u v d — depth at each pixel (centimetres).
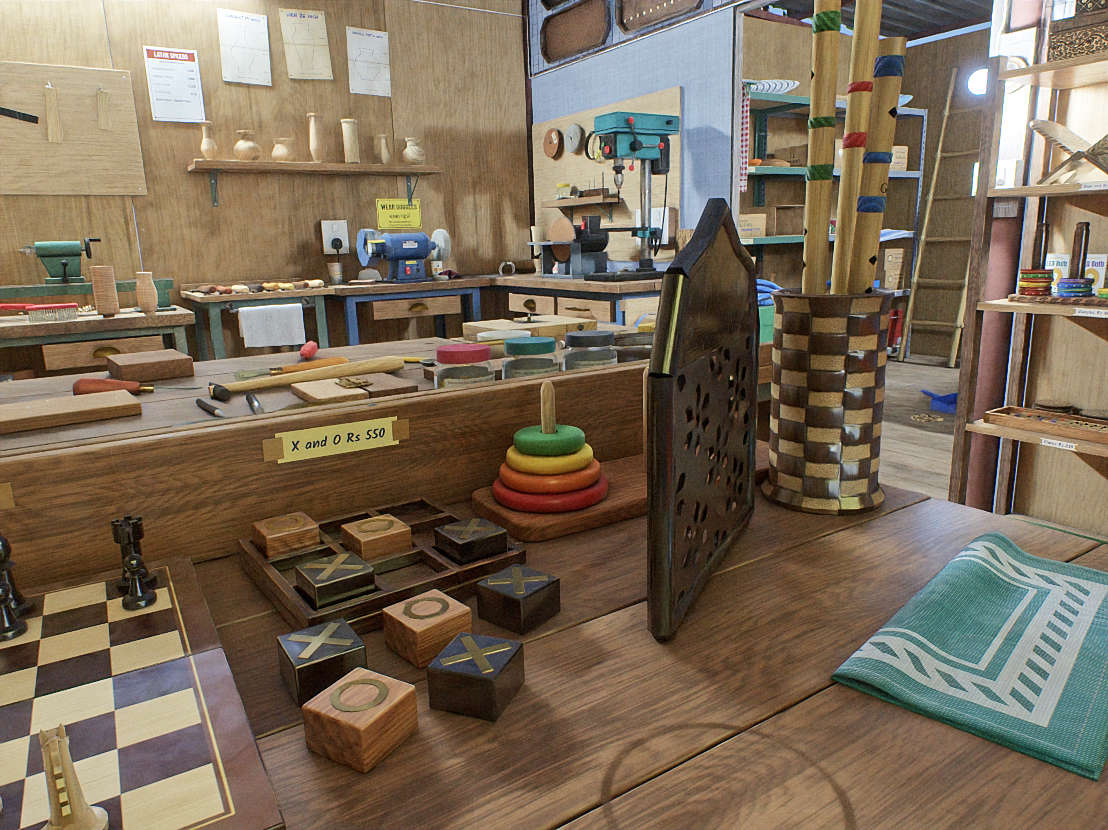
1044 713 36.5
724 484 54.5
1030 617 45.5
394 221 394.1
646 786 32.8
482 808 31.9
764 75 516.9
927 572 52.3
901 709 37.5
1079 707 36.8
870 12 61.4
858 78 62.4
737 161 311.2
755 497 68.1
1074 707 36.8
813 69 59.9
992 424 207.5
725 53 304.0
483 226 422.3
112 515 53.8
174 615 44.4
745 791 32.4
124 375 106.8
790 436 64.1
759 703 38.4
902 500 66.2
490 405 69.1
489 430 69.5
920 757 34.1
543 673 41.6
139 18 319.6
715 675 40.9
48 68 304.6
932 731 35.8
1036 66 182.3
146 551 55.5
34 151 306.8
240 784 30.2
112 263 329.4
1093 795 31.5
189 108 335.0
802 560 54.8
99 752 32.4
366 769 34.1
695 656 42.8
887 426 385.4
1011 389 224.3
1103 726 35.4
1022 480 229.6
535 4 407.2
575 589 51.4
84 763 31.8
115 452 53.3
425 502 63.5
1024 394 228.1
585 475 62.2
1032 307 190.9
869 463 63.2
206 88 337.4
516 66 416.6
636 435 79.3
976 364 207.6
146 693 36.6
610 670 41.7
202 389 101.4
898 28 558.0
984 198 196.9
